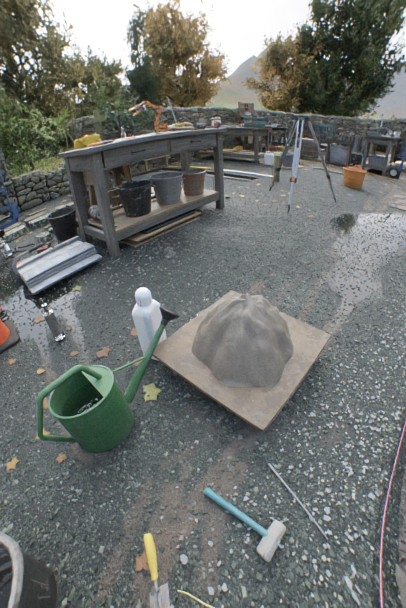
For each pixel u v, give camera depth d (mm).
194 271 1842
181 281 1753
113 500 718
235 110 6750
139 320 1097
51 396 773
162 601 524
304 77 24996
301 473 758
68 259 1881
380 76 23917
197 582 543
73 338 1380
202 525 651
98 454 861
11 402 1032
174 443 901
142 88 20400
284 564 558
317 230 2303
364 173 3501
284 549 581
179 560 578
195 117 5886
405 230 2319
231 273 1792
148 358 974
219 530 636
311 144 5648
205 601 521
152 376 1161
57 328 1317
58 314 1559
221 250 2066
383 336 1212
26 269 1861
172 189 2364
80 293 1727
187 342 1154
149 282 1771
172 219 2450
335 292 1552
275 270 1790
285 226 2397
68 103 21809
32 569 482
